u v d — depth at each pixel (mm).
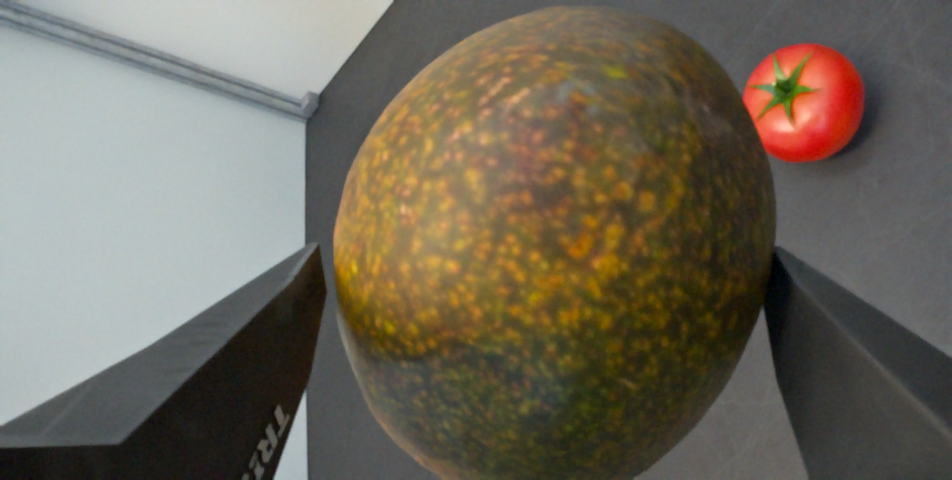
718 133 104
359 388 707
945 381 82
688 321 98
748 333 110
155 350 94
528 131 94
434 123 101
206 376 92
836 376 97
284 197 904
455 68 107
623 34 105
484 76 102
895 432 83
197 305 768
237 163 885
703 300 98
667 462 411
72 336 674
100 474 73
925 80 340
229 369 97
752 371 382
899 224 336
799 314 107
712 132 103
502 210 94
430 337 102
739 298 103
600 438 104
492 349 99
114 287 722
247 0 821
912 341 91
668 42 109
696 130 100
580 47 101
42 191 720
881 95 357
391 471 631
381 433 658
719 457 385
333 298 795
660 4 499
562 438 104
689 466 399
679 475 403
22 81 760
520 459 109
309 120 975
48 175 731
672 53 106
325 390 763
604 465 111
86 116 789
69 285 694
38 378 637
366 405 690
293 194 915
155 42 854
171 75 876
